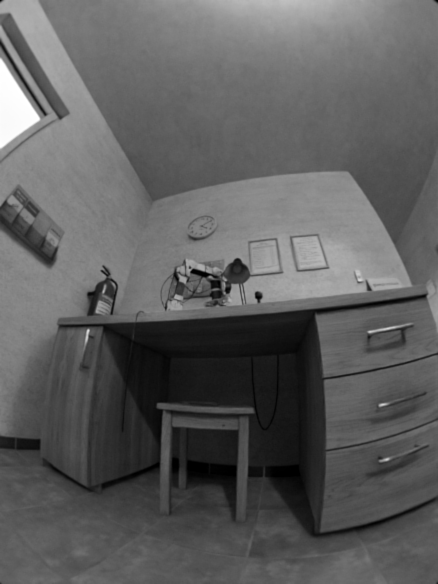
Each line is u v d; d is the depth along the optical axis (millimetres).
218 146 1713
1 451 420
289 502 534
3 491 208
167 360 1260
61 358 751
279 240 1550
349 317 543
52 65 591
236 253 1594
